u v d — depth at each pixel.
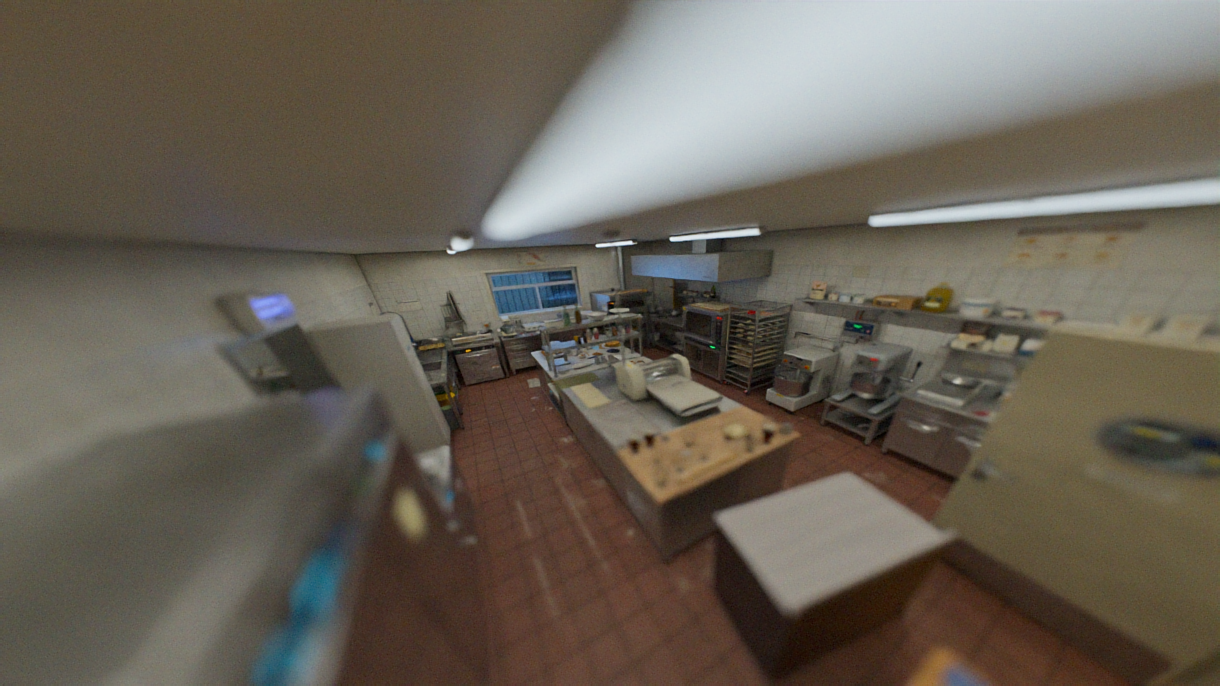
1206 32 0.233
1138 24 0.219
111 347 1.100
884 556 1.341
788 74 0.149
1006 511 1.648
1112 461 1.302
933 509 2.351
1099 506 1.365
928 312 2.679
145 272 1.313
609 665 1.565
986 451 1.653
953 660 1.069
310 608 0.572
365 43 0.198
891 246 2.958
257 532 0.525
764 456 2.099
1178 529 1.208
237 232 1.148
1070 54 0.253
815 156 0.522
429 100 0.272
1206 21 0.220
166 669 0.352
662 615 1.765
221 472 0.748
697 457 1.997
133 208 0.645
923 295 2.858
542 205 0.524
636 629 1.707
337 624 0.623
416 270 4.686
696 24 0.165
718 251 4.748
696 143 0.236
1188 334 1.760
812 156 0.521
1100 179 0.963
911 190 0.985
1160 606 1.295
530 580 1.993
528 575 2.025
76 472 0.778
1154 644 1.335
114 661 0.359
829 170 0.635
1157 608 1.303
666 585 1.921
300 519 0.626
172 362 1.295
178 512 0.577
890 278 3.038
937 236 2.663
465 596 1.485
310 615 0.567
